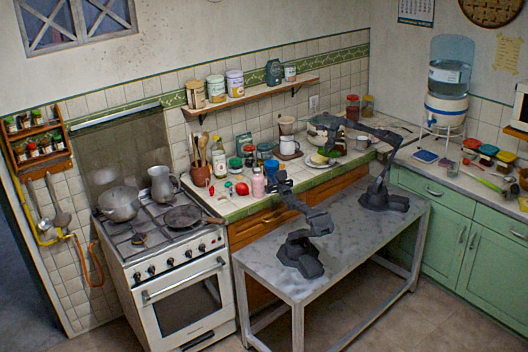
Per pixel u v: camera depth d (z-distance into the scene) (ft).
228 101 8.266
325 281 6.384
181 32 7.698
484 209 7.395
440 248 8.642
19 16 6.127
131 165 8.067
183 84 8.076
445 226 8.358
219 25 8.076
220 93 8.112
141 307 6.832
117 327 8.929
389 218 7.656
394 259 10.219
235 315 8.223
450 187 7.811
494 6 7.412
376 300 9.090
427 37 9.020
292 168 8.628
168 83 7.895
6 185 6.855
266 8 8.515
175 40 7.691
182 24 7.650
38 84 6.603
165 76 7.809
